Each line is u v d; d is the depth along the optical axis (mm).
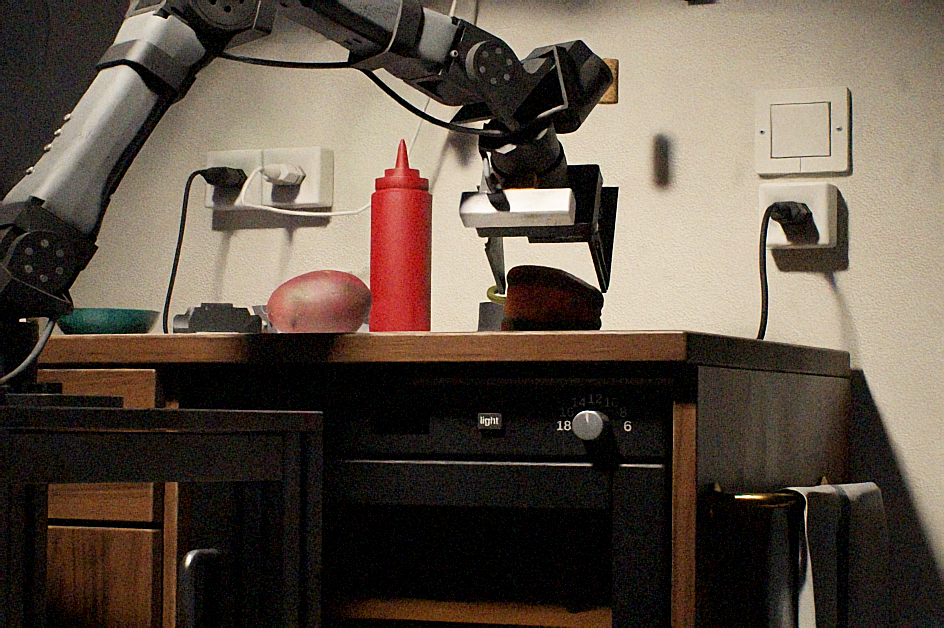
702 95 2176
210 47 1668
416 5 1785
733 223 2156
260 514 1603
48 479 1417
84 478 1441
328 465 1814
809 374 1971
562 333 1708
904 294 2086
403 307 2049
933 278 2076
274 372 2010
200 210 2392
